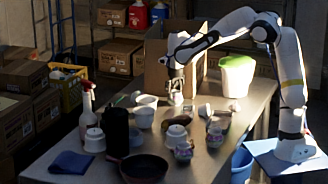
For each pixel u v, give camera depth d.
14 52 5.126
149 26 5.854
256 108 3.190
